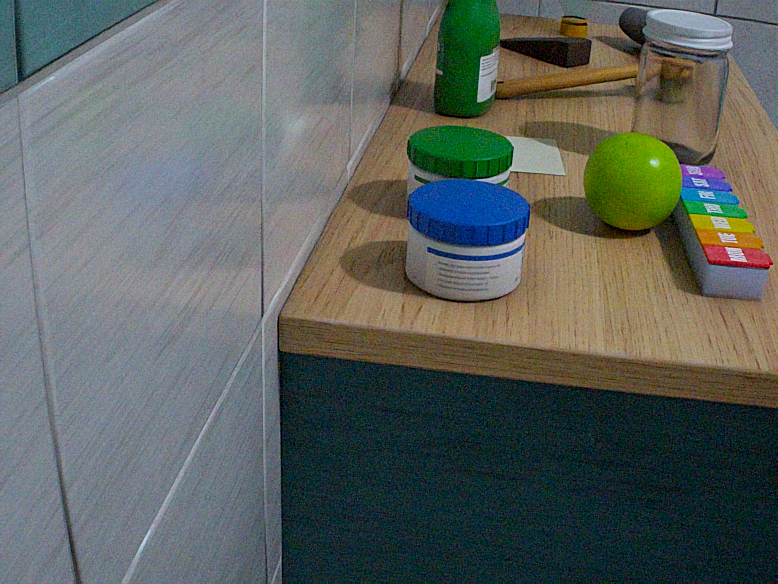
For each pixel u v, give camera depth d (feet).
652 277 2.256
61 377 1.042
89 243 1.079
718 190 2.528
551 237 2.416
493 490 2.165
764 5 4.707
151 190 1.249
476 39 3.058
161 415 1.383
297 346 2.052
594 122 3.224
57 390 1.034
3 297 0.896
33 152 0.920
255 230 1.784
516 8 4.914
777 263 2.361
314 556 2.318
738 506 2.097
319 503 2.248
